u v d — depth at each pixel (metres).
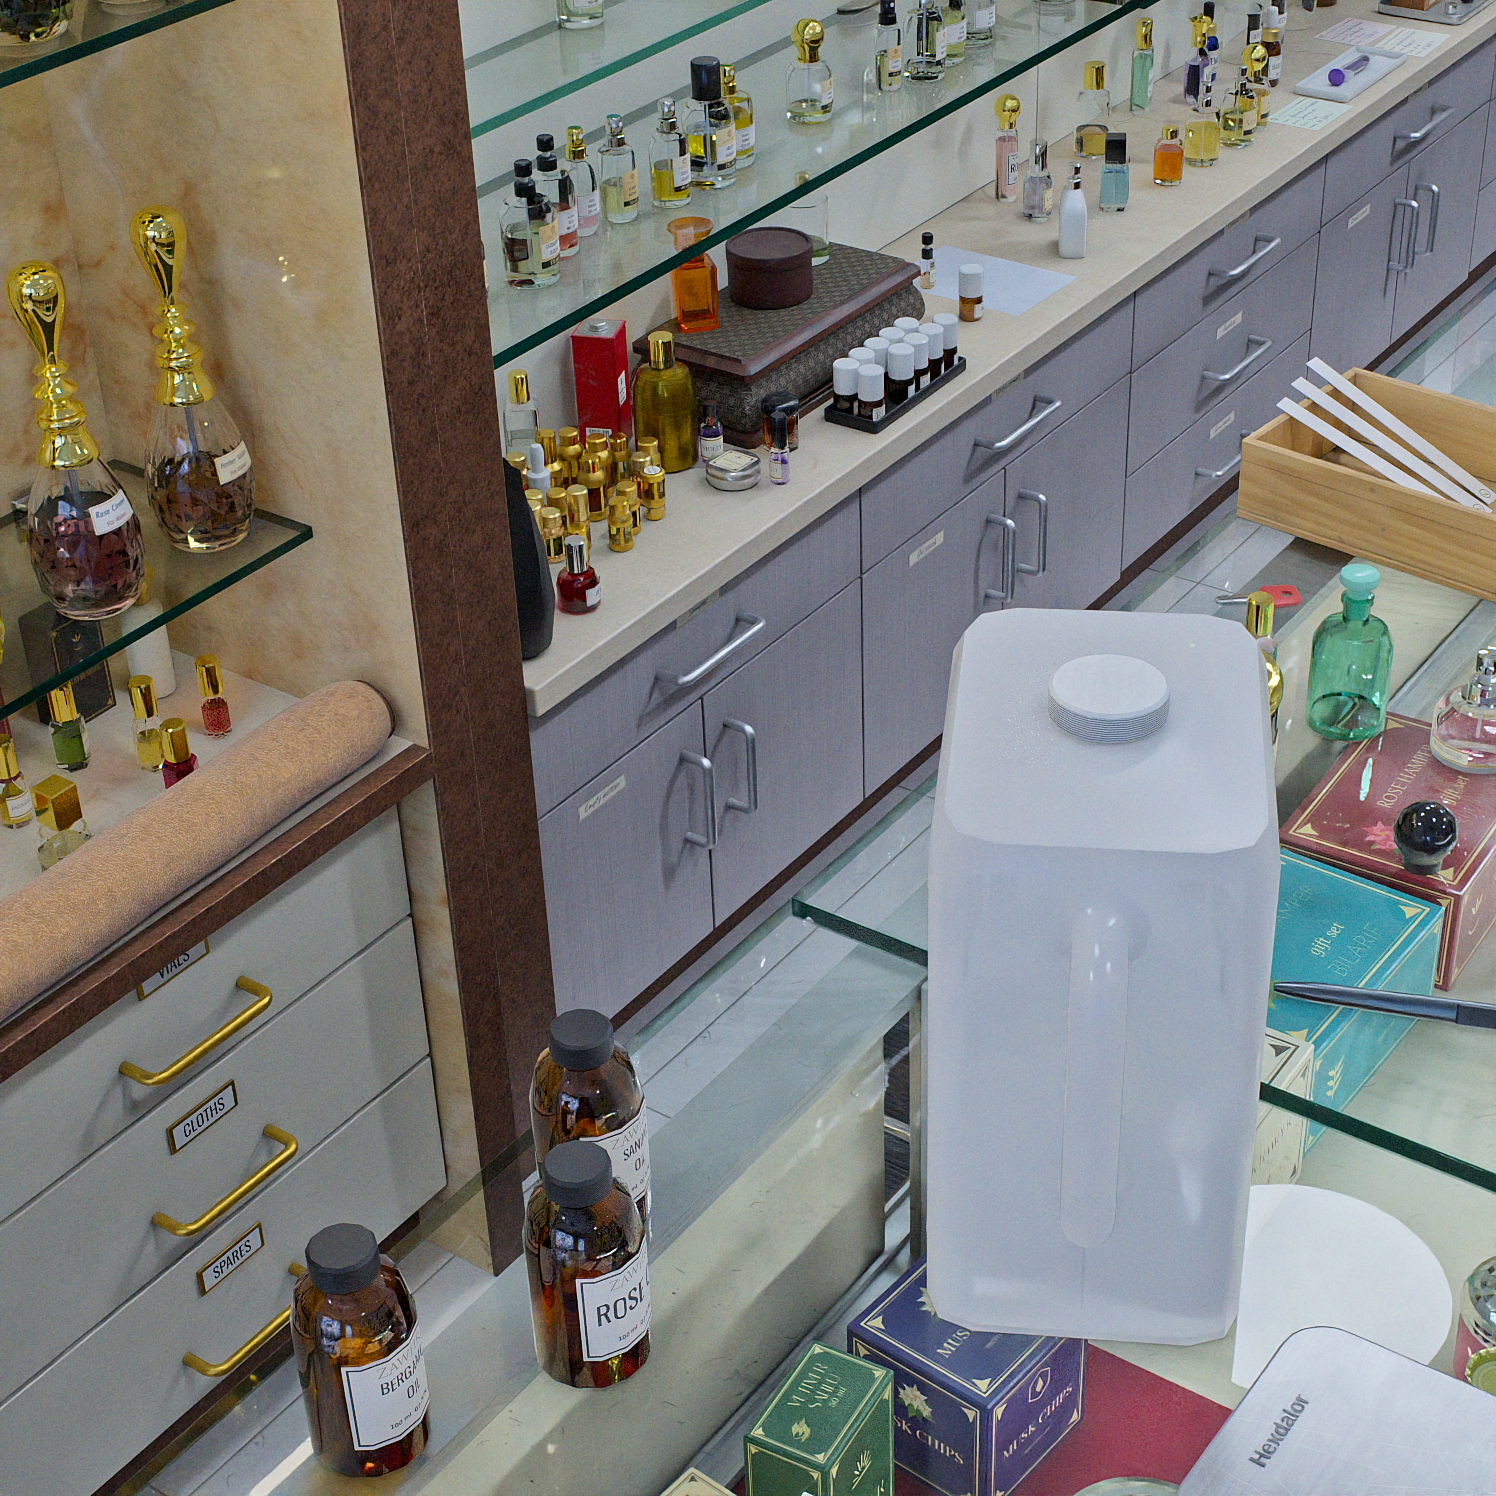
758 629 2.458
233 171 1.825
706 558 2.361
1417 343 3.902
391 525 1.906
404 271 1.813
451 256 1.942
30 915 1.740
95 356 2.022
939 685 2.882
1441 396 1.649
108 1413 1.988
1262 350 3.274
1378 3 3.612
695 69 2.268
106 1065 1.868
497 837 2.216
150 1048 1.902
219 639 2.103
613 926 2.467
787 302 2.610
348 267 1.801
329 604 1.994
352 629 1.992
